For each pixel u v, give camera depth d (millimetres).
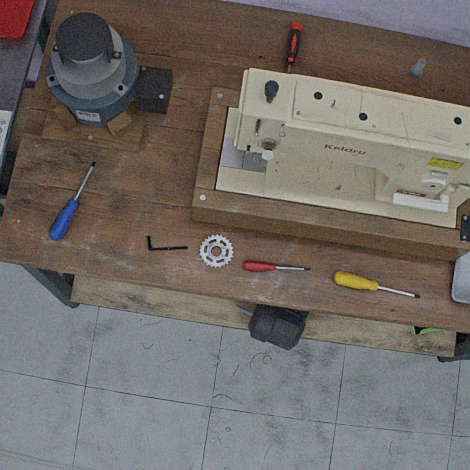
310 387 2241
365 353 2278
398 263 1527
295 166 1449
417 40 1668
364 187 1447
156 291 2116
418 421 2232
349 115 1186
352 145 1217
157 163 1550
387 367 2270
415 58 1655
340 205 1434
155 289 2118
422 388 2259
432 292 1516
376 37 1662
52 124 1546
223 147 1447
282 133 1216
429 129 1189
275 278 1504
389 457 2198
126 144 1545
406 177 1321
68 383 2198
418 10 1567
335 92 1195
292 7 1649
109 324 2252
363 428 2217
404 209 1440
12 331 2226
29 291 2261
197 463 2162
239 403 2216
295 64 1629
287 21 1657
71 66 1347
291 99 1192
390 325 2132
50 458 2135
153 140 1563
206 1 1658
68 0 1639
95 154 1547
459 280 1522
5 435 2143
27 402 2174
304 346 2272
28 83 2271
